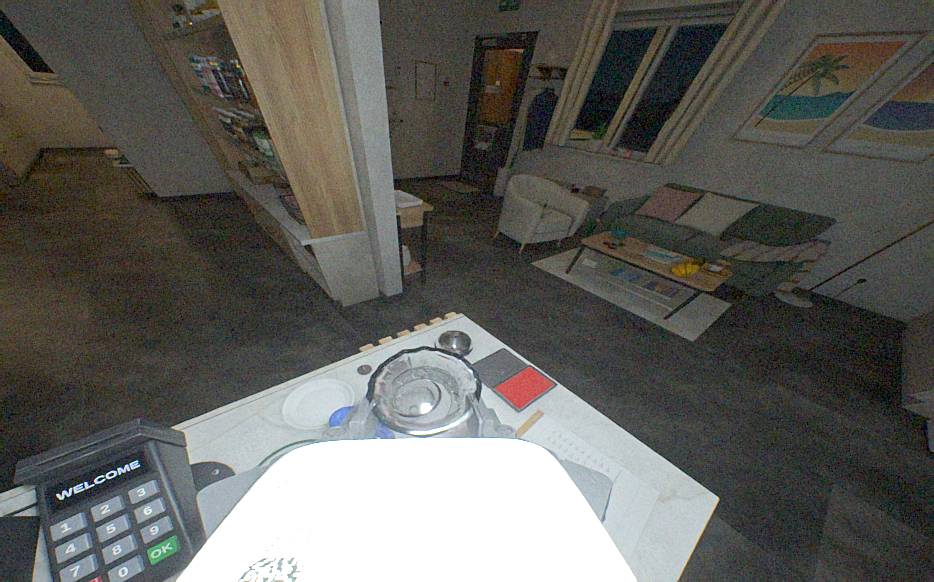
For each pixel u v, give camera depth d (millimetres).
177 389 1310
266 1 783
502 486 81
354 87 970
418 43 3307
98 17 2093
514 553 60
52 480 256
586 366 1641
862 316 2355
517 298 2146
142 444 286
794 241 2280
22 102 3837
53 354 1407
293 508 70
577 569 58
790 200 2331
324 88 991
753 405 1513
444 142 4441
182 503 271
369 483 79
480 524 67
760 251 2272
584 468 117
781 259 1985
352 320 1792
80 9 2033
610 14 2391
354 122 1086
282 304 1861
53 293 1764
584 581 56
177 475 289
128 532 247
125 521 249
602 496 101
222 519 85
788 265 1988
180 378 1358
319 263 1521
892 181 1948
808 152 2142
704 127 2477
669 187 2726
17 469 248
